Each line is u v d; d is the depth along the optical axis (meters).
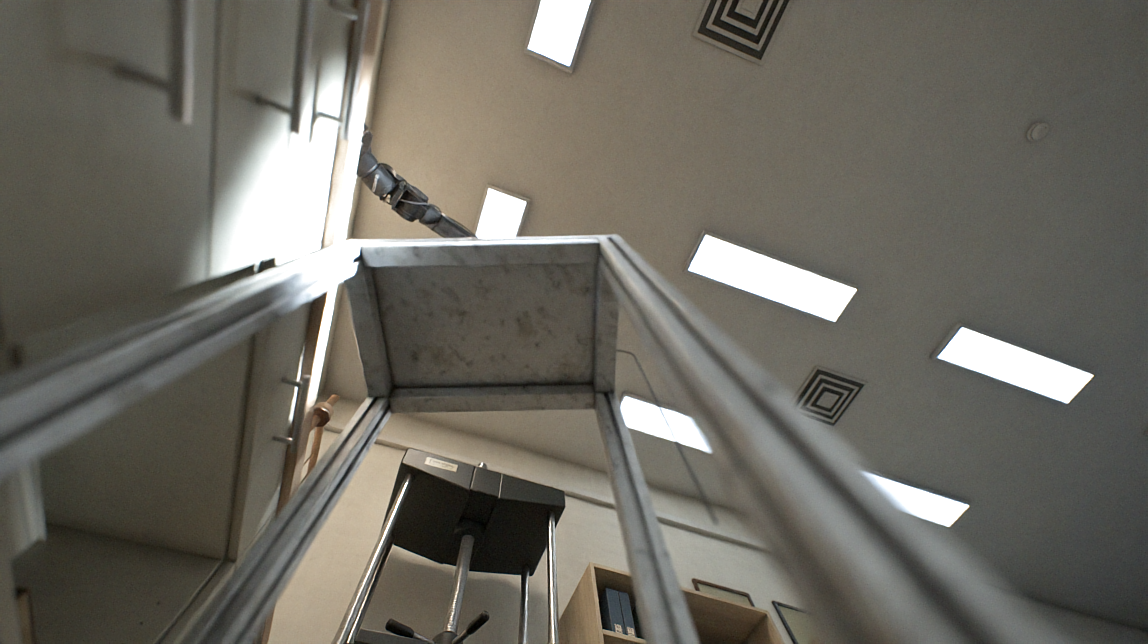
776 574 3.198
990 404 3.342
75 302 0.341
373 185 0.975
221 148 0.436
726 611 1.986
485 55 2.446
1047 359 3.159
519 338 0.791
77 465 0.717
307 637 1.840
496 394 0.796
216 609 0.425
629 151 2.638
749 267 2.884
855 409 3.356
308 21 0.439
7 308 0.296
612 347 0.757
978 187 2.741
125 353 0.308
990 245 2.880
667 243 2.854
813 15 2.393
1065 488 3.653
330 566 2.128
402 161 2.653
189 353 0.360
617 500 0.573
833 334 3.114
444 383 0.826
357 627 1.761
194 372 0.655
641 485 0.565
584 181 2.701
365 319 0.734
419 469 2.031
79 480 0.729
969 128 2.614
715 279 2.914
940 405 3.344
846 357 3.185
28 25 0.258
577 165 2.665
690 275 2.939
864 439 3.462
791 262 2.872
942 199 2.766
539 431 3.424
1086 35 2.442
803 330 3.101
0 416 0.239
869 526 0.157
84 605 0.680
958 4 2.384
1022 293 3.007
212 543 0.785
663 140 2.617
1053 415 3.382
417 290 0.754
